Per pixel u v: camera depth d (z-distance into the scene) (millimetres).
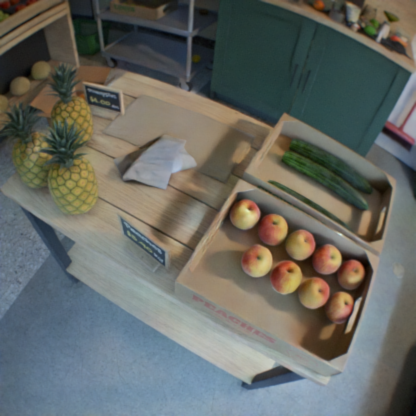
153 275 766
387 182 825
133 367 1377
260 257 714
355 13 1076
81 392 1323
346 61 1290
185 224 822
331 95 1524
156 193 862
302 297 695
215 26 2122
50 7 1694
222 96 2068
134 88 1058
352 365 1352
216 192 864
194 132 956
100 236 808
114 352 1404
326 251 715
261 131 968
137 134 952
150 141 938
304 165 857
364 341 1400
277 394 1315
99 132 962
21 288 1525
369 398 1272
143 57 2105
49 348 1404
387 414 1224
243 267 735
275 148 931
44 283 1538
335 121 1647
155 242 675
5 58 1810
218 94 2072
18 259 1592
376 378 1313
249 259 714
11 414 1260
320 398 1294
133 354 1401
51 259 1592
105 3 2372
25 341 1414
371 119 1469
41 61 2124
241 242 796
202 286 749
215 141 940
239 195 825
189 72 1939
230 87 1908
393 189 782
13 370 1352
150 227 819
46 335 1430
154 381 1351
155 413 1290
